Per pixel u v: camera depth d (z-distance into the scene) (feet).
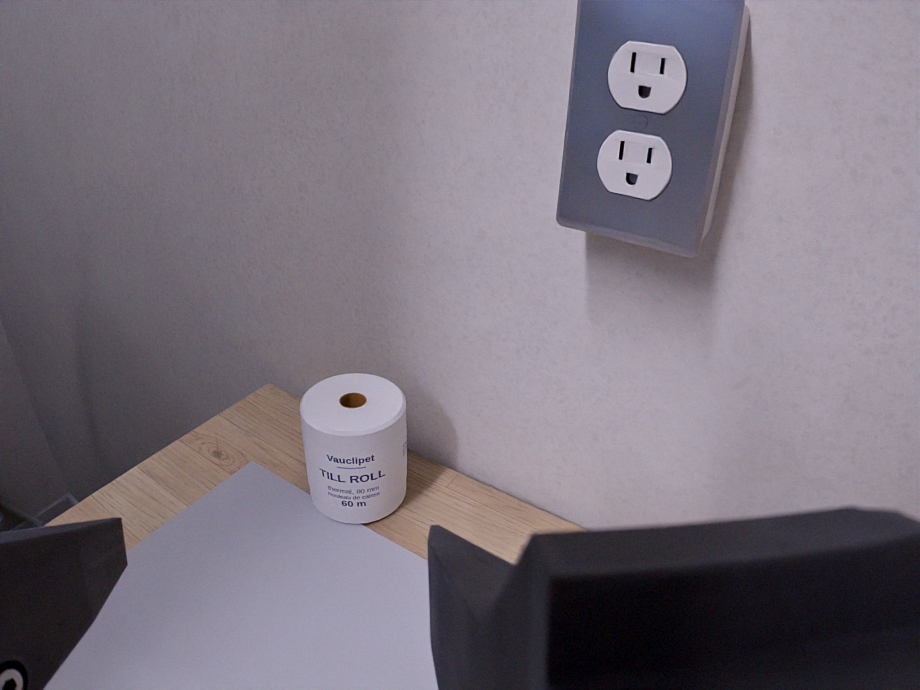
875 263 0.769
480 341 1.254
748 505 1.058
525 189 1.045
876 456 0.878
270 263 1.535
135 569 1.089
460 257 1.189
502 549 1.209
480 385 1.307
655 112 0.746
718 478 1.072
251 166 1.418
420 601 1.084
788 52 0.718
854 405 0.870
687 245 0.803
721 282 0.920
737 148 0.818
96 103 1.719
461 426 1.396
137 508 1.240
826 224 0.789
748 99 0.778
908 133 0.671
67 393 3.171
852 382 0.858
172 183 1.643
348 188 1.273
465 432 1.398
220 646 0.962
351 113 1.181
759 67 0.750
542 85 0.942
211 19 1.281
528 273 1.117
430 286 1.265
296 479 1.365
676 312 0.986
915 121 0.659
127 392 2.538
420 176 1.157
